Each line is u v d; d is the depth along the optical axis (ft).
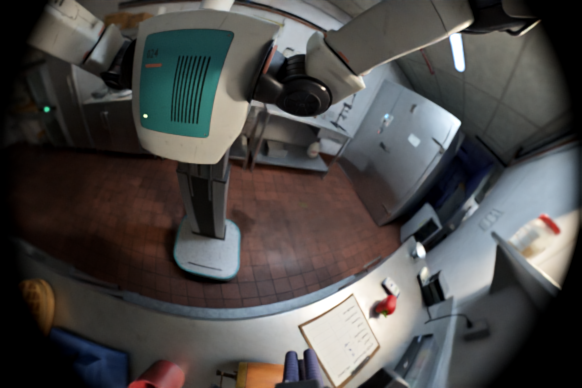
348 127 8.912
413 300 0.943
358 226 6.336
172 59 0.371
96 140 1.753
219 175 1.760
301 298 2.577
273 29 0.458
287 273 3.639
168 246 2.632
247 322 0.628
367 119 8.370
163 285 1.719
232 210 4.641
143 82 0.382
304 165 7.259
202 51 0.411
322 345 0.531
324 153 9.983
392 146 6.439
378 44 0.309
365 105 7.927
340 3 2.731
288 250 4.296
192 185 1.780
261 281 3.180
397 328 0.592
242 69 0.576
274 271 3.565
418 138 4.888
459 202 5.628
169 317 0.350
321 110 0.792
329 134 6.020
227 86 0.609
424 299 0.918
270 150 6.406
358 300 1.002
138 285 1.195
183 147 0.738
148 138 0.627
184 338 0.274
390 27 0.211
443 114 3.409
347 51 0.412
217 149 0.852
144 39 0.209
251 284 3.003
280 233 4.704
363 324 0.723
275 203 5.654
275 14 3.338
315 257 4.388
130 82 0.362
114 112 1.894
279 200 5.853
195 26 0.294
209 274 2.176
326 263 4.306
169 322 0.315
